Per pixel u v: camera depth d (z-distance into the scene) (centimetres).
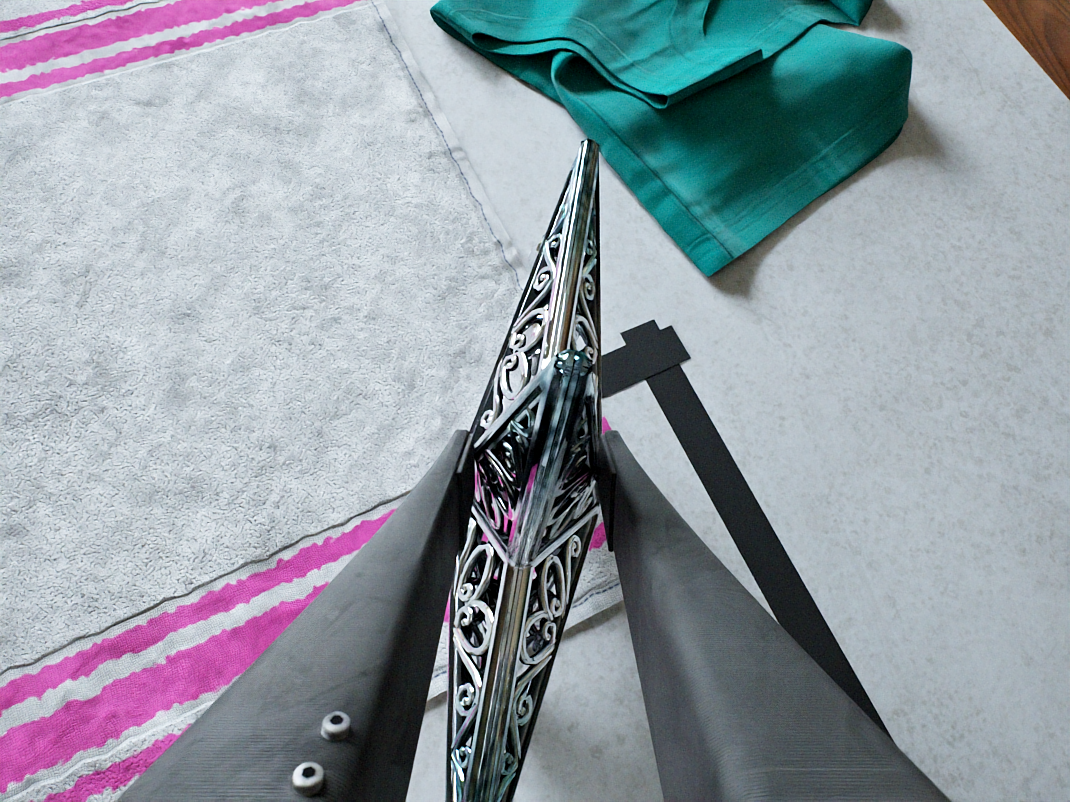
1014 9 63.0
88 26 34.2
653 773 25.1
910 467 30.1
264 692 7.0
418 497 12.1
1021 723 26.9
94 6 34.6
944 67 38.6
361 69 34.7
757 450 29.8
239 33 34.8
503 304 30.9
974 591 28.5
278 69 34.3
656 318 31.6
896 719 26.5
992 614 28.2
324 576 26.3
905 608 28.0
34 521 26.0
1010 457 30.7
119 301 29.4
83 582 25.4
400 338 29.9
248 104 33.4
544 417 10.8
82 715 24.0
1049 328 33.3
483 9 35.9
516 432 12.6
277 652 7.7
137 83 33.3
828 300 32.7
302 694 7.0
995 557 29.1
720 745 6.5
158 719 24.2
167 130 32.5
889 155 36.1
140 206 31.0
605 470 14.7
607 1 36.4
